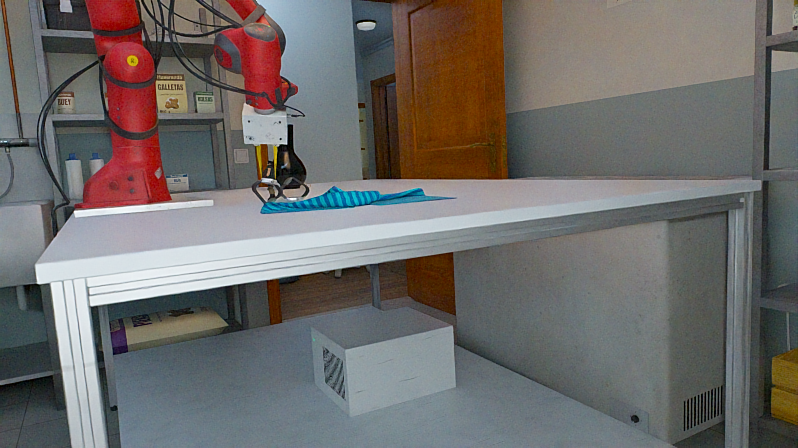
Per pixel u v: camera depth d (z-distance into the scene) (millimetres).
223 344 2387
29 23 2659
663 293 1660
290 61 4765
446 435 1491
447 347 1774
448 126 3253
